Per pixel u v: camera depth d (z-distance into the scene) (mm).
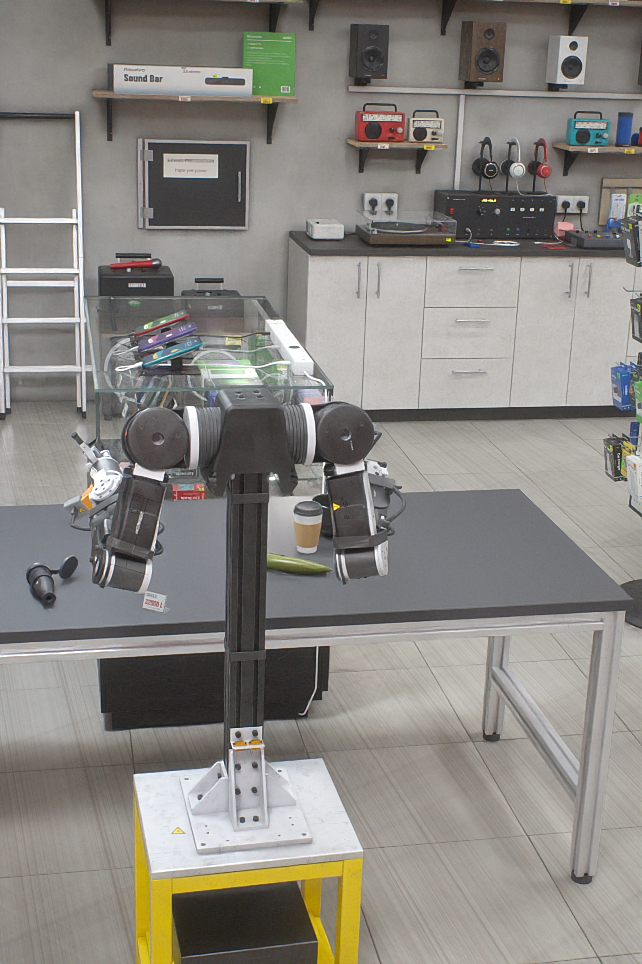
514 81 6727
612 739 3720
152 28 6331
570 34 6700
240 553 2290
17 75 6285
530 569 2996
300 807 2472
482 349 6552
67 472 5737
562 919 2955
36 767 3477
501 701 3652
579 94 6792
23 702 3803
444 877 3087
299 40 6472
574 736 3729
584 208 6957
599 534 5249
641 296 4196
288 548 3065
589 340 6641
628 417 6878
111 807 3312
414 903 2991
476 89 6698
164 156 6490
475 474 5906
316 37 6483
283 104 6552
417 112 6685
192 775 2545
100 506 2320
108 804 3324
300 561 2910
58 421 6457
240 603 2319
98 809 3302
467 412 6710
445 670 4086
